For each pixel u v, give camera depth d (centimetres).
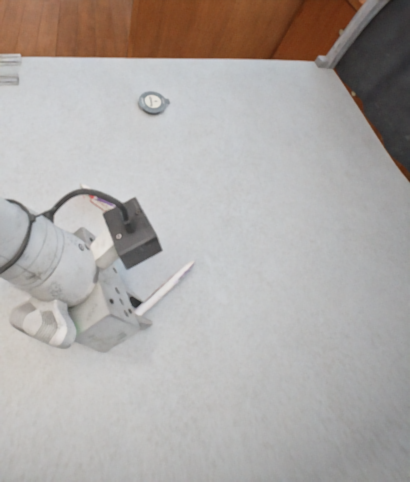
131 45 178.7
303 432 42.3
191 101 75.4
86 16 237.0
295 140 72.7
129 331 34.0
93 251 35.1
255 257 55.0
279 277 53.4
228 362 44.7
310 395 44.2
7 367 40.8
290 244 57.3
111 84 75.1
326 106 81.4
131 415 39.8
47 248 29.1
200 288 50.8
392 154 74.1
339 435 43.1
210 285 51.2
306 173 67.5
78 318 32.2
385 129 77.0
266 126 74.0
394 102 73.7
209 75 81.9
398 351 49.6
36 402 39.3
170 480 38.1
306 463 41.2
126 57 186.0
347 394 45.3
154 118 70.7
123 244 32.6
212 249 54.9
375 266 56.7
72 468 37.4
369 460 43.0
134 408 40.2
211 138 69.5
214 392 42.3
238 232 57.4
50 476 37.2
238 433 40.7
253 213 60.1
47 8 236.5
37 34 217.1
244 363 44.8
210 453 39.5
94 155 62.7
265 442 41.0
